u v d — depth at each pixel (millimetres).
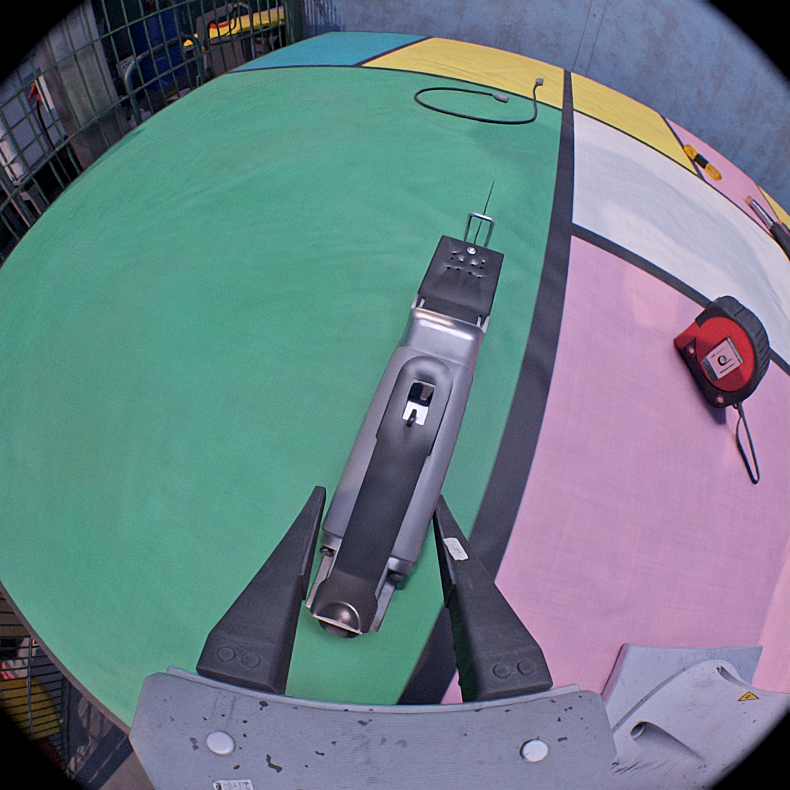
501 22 603
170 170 299
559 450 188
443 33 699
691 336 201
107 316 216
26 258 257
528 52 673
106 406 187
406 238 246
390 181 276
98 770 399
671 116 625
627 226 277
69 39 177
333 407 194
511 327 219
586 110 424
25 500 154
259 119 342
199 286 226
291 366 203
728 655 118
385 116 338
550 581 160
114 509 162
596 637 145
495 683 65
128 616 138
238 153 303
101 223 266
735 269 280
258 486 175
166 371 199
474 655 75
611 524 171
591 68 631
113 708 106
